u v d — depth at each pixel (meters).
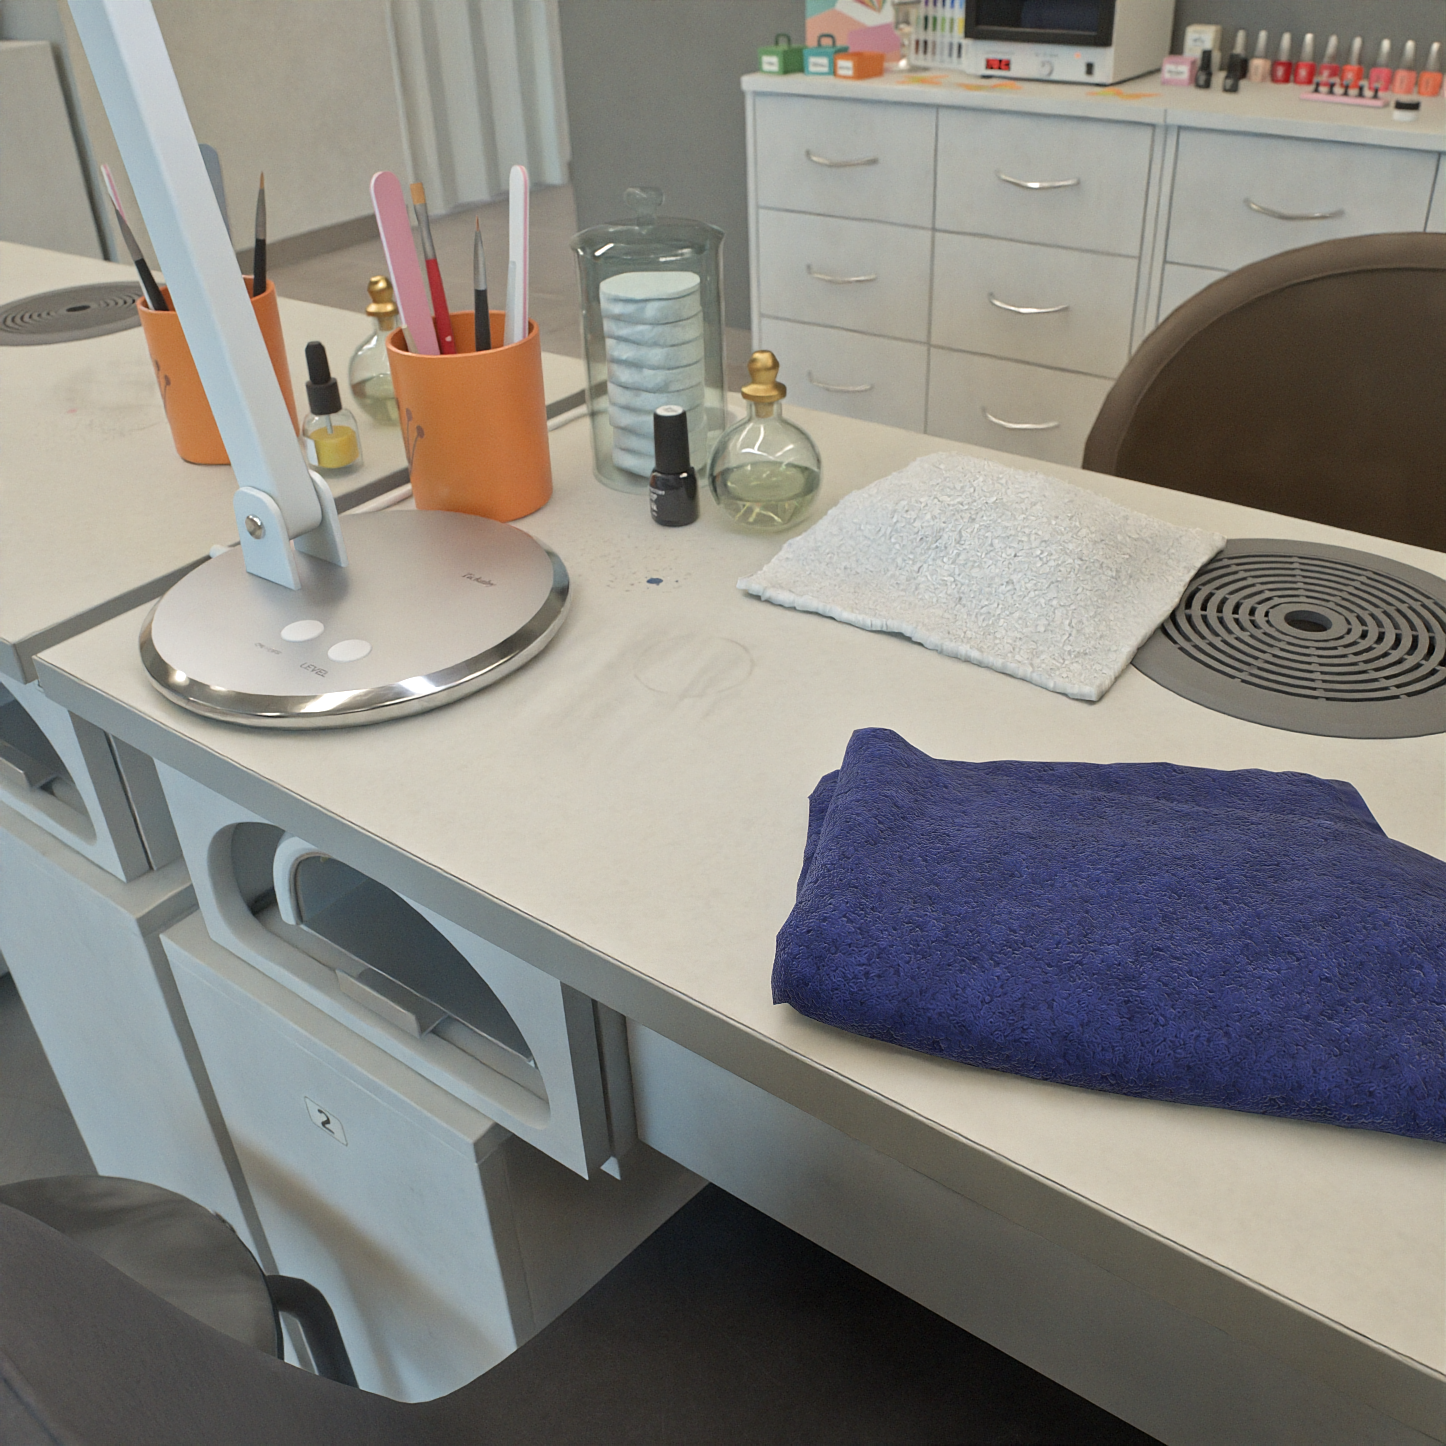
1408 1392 0.336
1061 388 2.465
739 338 3.407
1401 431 1.314
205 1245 0.763
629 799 0.547
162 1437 0.316
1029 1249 0.502
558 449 0.866
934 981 0.415
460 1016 0.682
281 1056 0.744
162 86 0.589
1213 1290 0.362
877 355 2.669
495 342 0.790
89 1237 0.768
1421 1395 0.334
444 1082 0.666
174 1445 0.321
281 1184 0.848
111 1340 0.338
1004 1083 0.415
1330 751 0.556
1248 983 0.404
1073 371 2.444
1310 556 0.698
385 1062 0.688
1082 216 2.295
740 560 0.723
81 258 1.370
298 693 0.591
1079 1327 0.505
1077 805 0.491
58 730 0.769
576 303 3.967
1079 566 0.640
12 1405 0.256
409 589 0.670
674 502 0.751
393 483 0.847
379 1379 0.917
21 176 3.768
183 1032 0.844
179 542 0.770
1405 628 0.632
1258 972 0.407
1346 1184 0.378
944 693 0.605
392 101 4.657
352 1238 0.813
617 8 3.188
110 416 0.957
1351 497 1.364
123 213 0.795
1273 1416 0.462
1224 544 0.704
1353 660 0.610
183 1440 0.334
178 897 0.810
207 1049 0.815
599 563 0.726
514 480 0.762
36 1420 0.253
